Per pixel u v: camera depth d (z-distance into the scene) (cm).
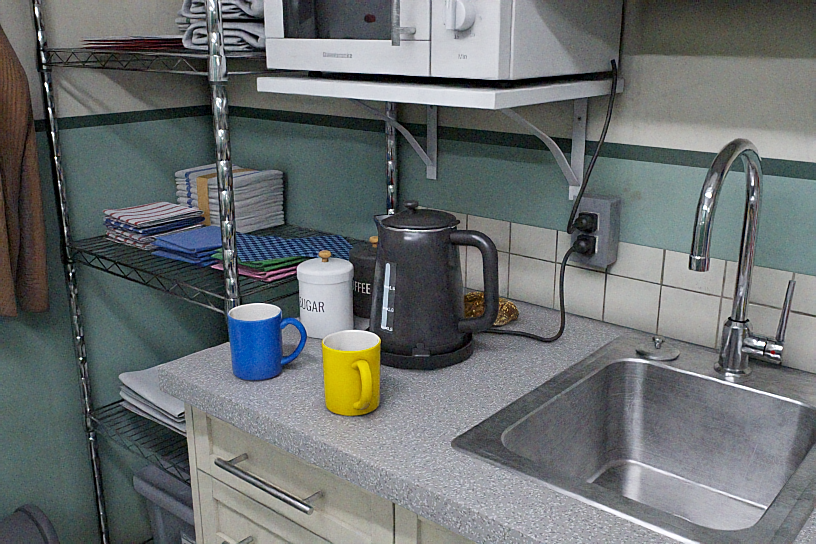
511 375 121.5
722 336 121.1
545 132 142.5
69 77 170.8
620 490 122.4
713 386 119.9
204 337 211.1
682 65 124.5
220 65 127.0
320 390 116.5
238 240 162.2
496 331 136.9
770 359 118.0
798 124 115.8
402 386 117.7
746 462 118.5
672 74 125.8
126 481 200.9
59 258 176.5
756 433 116.9
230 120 198.0
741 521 114.8
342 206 179.5
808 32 112.3
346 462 100.0
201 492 132.3
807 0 111.5
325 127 177.4
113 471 197.5
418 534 100.9
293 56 128.0
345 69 121.5
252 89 190.3
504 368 123.9
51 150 167.3
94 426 183.7
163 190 193.4
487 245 120.0
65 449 186.4
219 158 131.4
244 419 112.3
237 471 116.1
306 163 183.9
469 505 88.6
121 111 181.3
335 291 133.4
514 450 106.8
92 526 195.8
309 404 112.2
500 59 104.5
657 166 130.6
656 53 126.7
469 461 97.5
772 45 115.7
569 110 138.6
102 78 176.4
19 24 161.0
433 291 122.0
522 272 152.1
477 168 153.6
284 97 183.8
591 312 144.4
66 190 174.8
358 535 108.2
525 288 152.4
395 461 97.5
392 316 123.4
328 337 110.8
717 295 128.8
